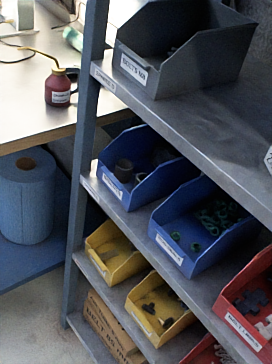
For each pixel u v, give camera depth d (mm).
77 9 1573
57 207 1884
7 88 1229
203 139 705
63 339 1616
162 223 962
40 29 1559
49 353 1567
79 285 1804
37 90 1247
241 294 859
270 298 868
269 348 734
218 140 710
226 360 1100
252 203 621
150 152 1146
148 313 1175
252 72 929
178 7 856
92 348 1486
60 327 1650
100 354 1474
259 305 851
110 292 1210
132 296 1158
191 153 694
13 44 1438
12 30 1489
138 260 1217
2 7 1525
